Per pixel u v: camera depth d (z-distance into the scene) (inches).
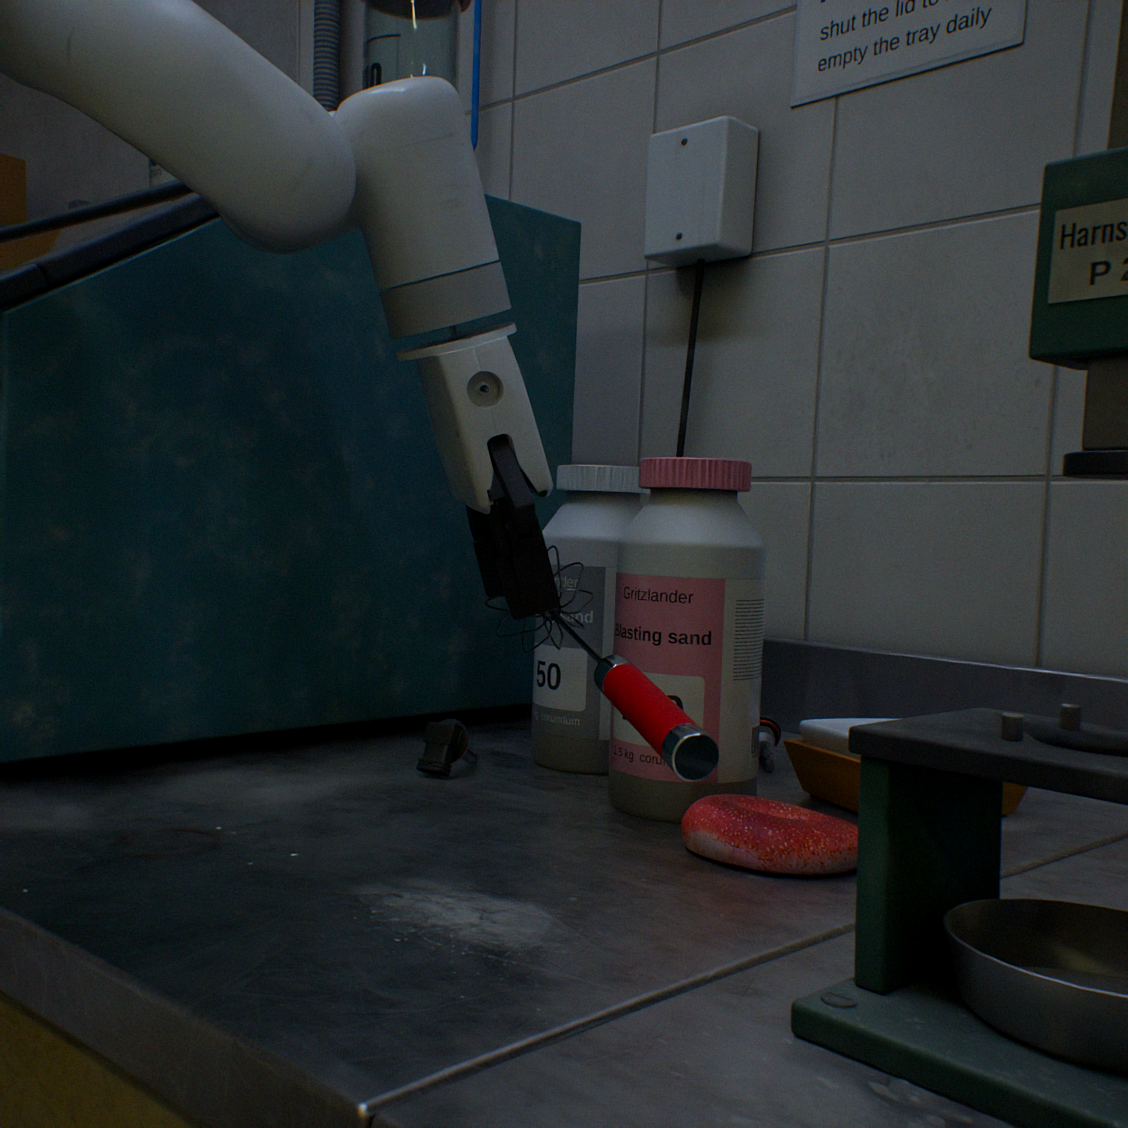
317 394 36.75
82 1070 21.42
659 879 24.75
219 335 34.45
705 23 46.90
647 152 48.74
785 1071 16.47
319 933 20.90
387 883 23.78
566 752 34.75
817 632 43.24
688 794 29.28
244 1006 17.86
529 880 24.29
